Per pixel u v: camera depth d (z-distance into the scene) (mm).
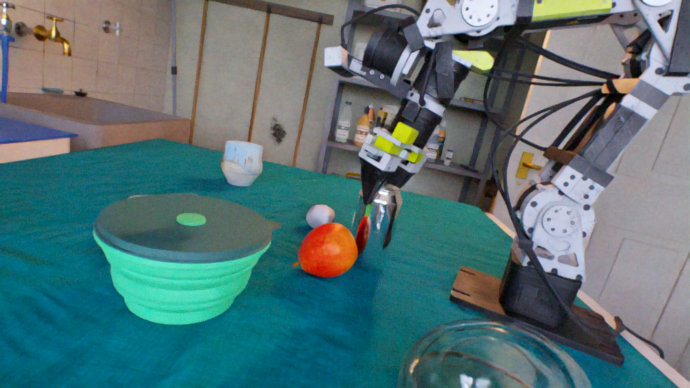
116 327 327
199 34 2318
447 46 463
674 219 1376
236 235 362
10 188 568
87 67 1745
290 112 2372
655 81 417
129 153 921
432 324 442
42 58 1506
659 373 440
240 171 810
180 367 299
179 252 302
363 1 2192
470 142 2311
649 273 1433
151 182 737
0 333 294
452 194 2391
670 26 399
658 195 1370
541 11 427
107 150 905
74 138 1137
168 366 297
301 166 2442
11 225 460
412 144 498
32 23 1431
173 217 375
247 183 843
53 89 1530
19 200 534
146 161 881
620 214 1405
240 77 2353
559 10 423
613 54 1311
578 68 498
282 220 682
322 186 1007
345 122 2092
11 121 1010
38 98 1411
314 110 2355
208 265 312
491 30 450
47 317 321
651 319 1470
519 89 2219
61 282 372
